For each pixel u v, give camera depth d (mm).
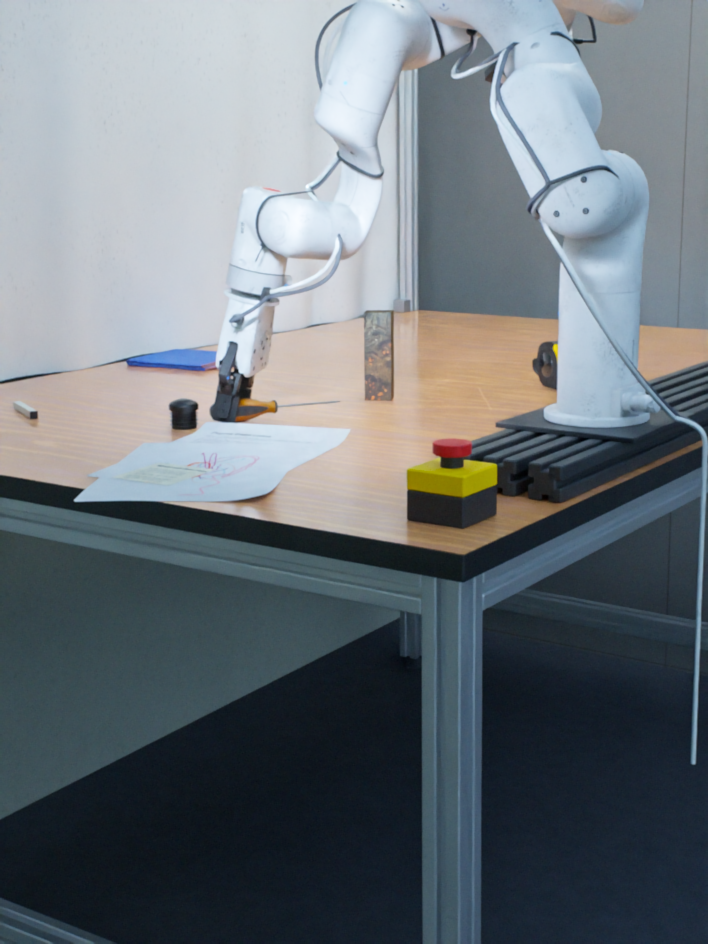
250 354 1950
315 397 2207
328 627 3504
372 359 2164
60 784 2807
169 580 3000
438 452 1485
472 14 1704
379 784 2811
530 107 1626
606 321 1716
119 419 2048
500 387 2281
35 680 2719
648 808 2708
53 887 2445
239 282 1943
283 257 1948
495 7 1688
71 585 2767
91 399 2203
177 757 2941
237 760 2924
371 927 2312
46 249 2412
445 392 2241
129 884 2451
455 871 1472
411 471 1491
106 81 2478
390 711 3162
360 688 3294
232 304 1944
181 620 3047
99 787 2811
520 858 2525
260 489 1634
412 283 3241
